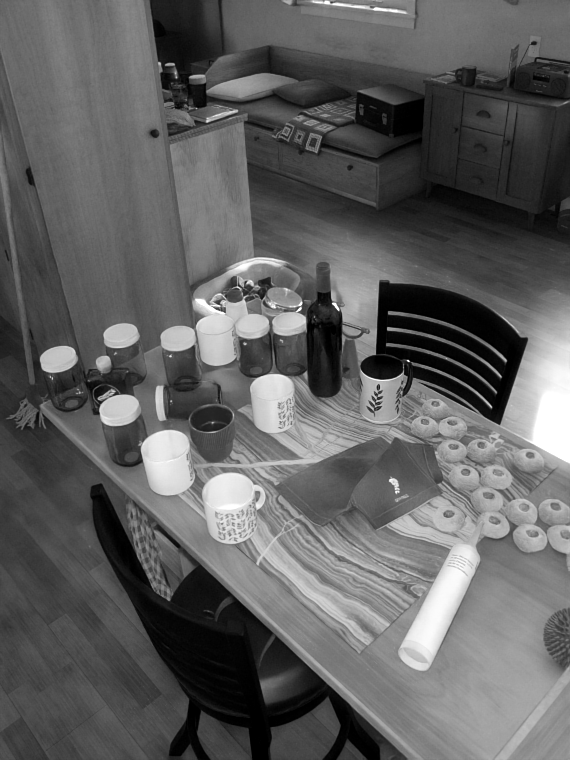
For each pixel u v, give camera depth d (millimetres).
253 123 5079
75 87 2318
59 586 2241
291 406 1389
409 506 1227
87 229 2578
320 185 4821
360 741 1701
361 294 3642
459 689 962
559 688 843
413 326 1823
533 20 3946
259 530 1208
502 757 781
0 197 2602
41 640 2084
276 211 4548
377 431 1400
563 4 3783
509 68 3917
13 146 2291
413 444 1359
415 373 1889
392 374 1420
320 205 4594
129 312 2873
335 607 1076
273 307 1604
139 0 2339
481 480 1268
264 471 1324
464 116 4098
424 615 1008
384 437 1385
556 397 2894
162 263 2883
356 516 1223
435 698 954
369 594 1093
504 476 1254
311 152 4639
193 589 1459
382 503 1223
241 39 5805
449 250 3998
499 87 3918
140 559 1641
